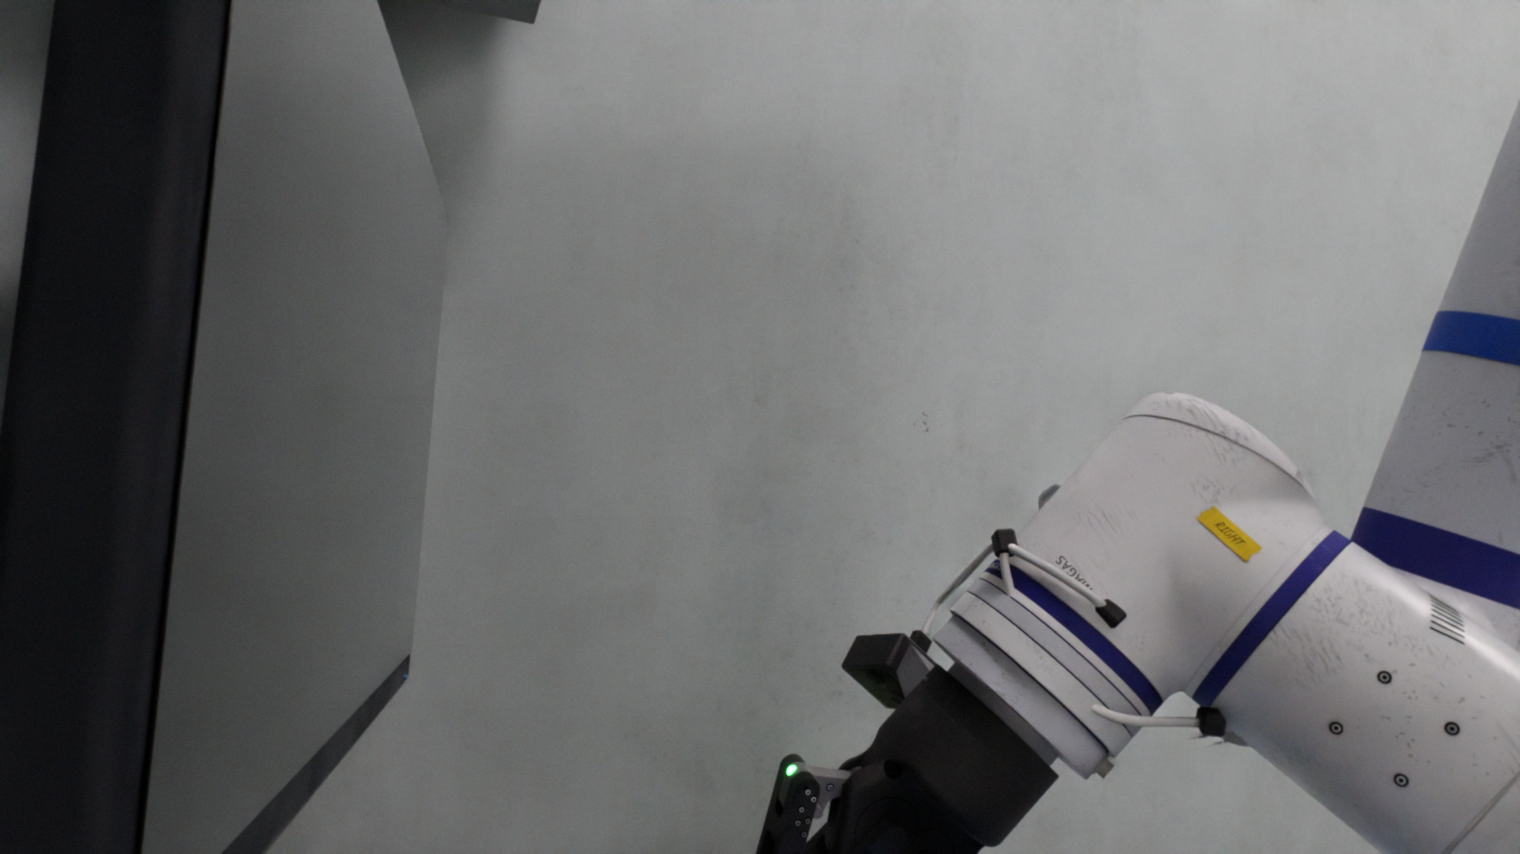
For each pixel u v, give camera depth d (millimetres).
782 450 821
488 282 749
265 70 257
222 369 242
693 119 813
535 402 756
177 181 216
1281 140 1030
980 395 889
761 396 818
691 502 792
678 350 796
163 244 214
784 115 841
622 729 763
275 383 289
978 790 448
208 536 241
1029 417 905
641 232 792
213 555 246
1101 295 941
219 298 236
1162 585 444
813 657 819
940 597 601
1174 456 459
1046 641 445
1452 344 523
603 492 769
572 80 781
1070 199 935
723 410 806
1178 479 453
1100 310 939
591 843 749
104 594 206
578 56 784
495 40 762
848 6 868
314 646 366
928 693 474
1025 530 492
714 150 817
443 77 747
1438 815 387
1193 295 978
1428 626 408
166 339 214
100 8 213
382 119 418
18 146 521
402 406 534
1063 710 442
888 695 570
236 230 244
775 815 465
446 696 721
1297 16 1049
